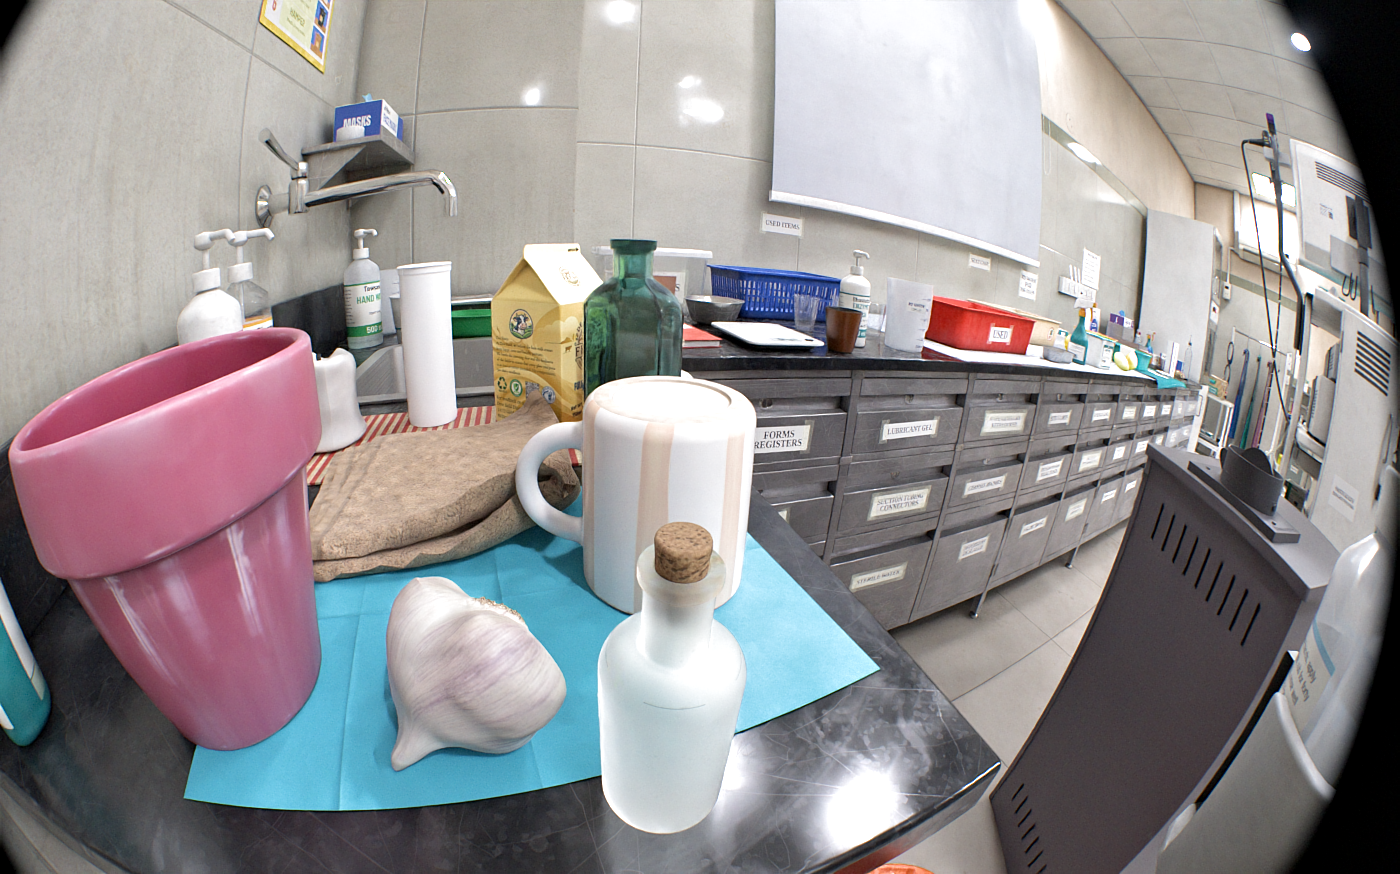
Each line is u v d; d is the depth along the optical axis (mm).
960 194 1688
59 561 57
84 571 62
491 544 263
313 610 164
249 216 467
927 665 1303
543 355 405
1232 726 226
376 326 789
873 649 208
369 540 236
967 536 1282
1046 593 1553
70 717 80
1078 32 1614
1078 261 2125
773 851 124
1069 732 637
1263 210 1595
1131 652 520
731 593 240
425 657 134
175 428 83
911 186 1618
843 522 1097
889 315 1073
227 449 99
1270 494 265
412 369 415
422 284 391
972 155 1642
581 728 168
